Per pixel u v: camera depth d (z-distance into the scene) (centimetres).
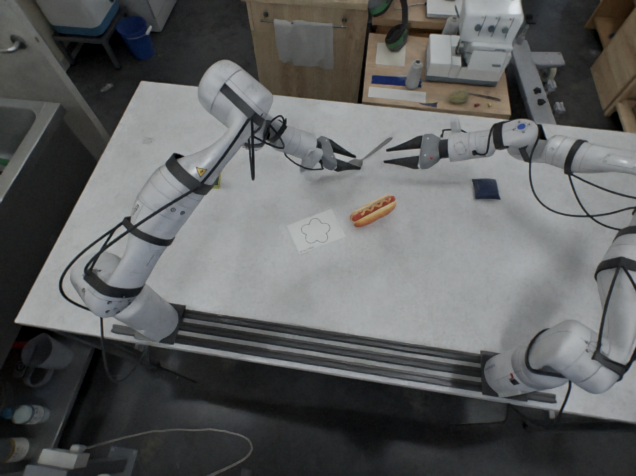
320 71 200.0
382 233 110.4
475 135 96.4
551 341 63.8
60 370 158.9
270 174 120.5
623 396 89.7
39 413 145.0
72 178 138.4
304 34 175.2
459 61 151.2
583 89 260.6
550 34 288.2
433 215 113.1
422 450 161.0
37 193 123.4
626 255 67.4
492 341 95.8
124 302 69.3
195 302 101.1
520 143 90.1
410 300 101.0
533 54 255.2
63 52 265.6
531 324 97.8
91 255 68.7
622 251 68.4
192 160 62.0
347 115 132.1
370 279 103.8
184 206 64.2
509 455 159.9
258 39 188.1
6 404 146.8
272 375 175.4
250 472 154.8
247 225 111.9
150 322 83.8
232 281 103.8
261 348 93.4
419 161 102.7
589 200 115.2
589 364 59.8
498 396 87.4
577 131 128.0
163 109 134.0
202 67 273.5
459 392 90.3
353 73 198.4
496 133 93.0
